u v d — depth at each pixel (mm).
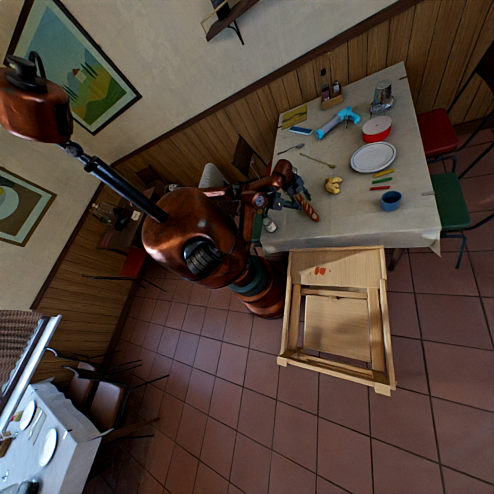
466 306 1143
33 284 1951
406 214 830
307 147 1283
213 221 747
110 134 2154
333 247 932
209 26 1216
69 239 2195
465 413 994
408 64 1218
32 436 1507
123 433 1540
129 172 2725
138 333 2484
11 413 1778
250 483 1313
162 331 2288
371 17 1058
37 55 415
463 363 1062
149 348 2282
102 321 2472
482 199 1304
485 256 1187
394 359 1206
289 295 943
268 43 1241
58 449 1310
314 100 1442
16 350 1800
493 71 963
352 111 1214
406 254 1393
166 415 1825
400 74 1144
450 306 1176
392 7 1015
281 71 1348
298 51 1251
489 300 1107
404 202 853
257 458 1348
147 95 1683
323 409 1277
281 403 1408
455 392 1036
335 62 1269
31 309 1920
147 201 688
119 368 2401
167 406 1858
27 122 403
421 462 1001
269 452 1328
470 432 964
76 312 2244
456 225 960
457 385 1042
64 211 2180
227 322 1900
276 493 1228
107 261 2543
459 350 1088
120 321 2646
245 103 1603
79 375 1433
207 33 1166
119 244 2114
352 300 964
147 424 1723
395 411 1116
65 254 2160
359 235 905
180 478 1545
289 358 748
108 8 1221
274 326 1656
